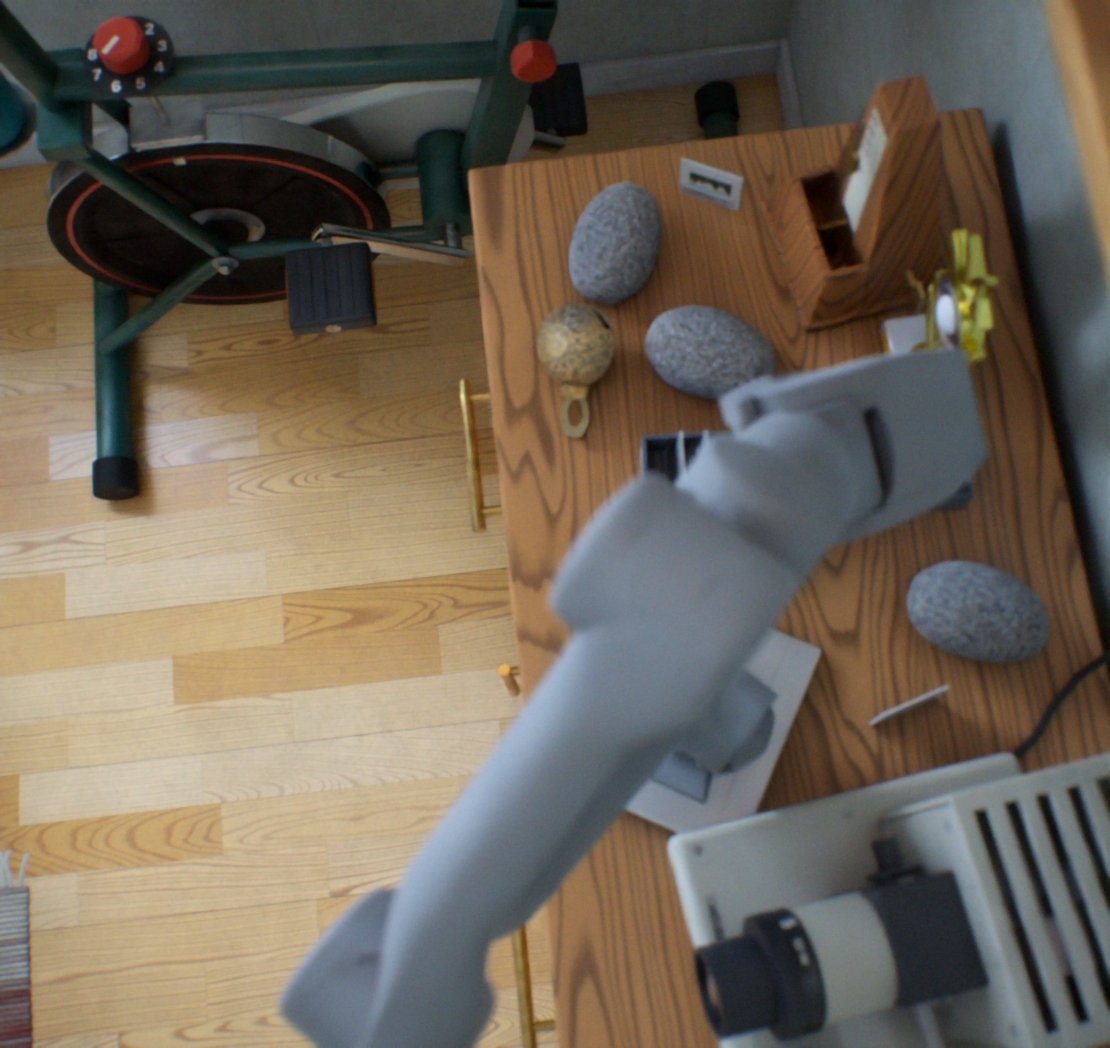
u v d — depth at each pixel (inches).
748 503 20.83
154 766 71.18
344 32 73.11
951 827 31.80
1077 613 39.49
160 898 69.36
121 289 71.12
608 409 41.87
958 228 42.92
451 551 73.52
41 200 80.48
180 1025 67.66
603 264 41.20
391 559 73.56
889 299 41.74
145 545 74.45
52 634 73.35
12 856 70.28
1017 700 38.91
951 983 31.35
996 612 37.64
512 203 43.92
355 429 75.66
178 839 70.11
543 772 19.54
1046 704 38.84
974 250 35.08
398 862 69.26
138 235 66.81
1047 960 30.61
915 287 39.94
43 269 79.26
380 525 74.10
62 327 78.20
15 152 49.74
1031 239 42.90
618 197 41.73
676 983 37.31
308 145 61.09
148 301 78.38
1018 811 36.62
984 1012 32.06
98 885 69.68
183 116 58.57
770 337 42.25
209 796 70.62
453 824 20.04
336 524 74.24
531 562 40.69
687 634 18.56
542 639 40.05
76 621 73.48
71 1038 67.74
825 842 35.82
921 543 40.27
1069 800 31.79
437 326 77.09
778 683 38.87
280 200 65.08
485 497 74.24
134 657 72.79
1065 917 30.95
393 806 70.03
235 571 73.80
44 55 53.49
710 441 21.93
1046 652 39.24
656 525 19.01
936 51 50.40
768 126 79.47
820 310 41.27
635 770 30.10
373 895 23.09
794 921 31.98
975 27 45.80
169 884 69.52
